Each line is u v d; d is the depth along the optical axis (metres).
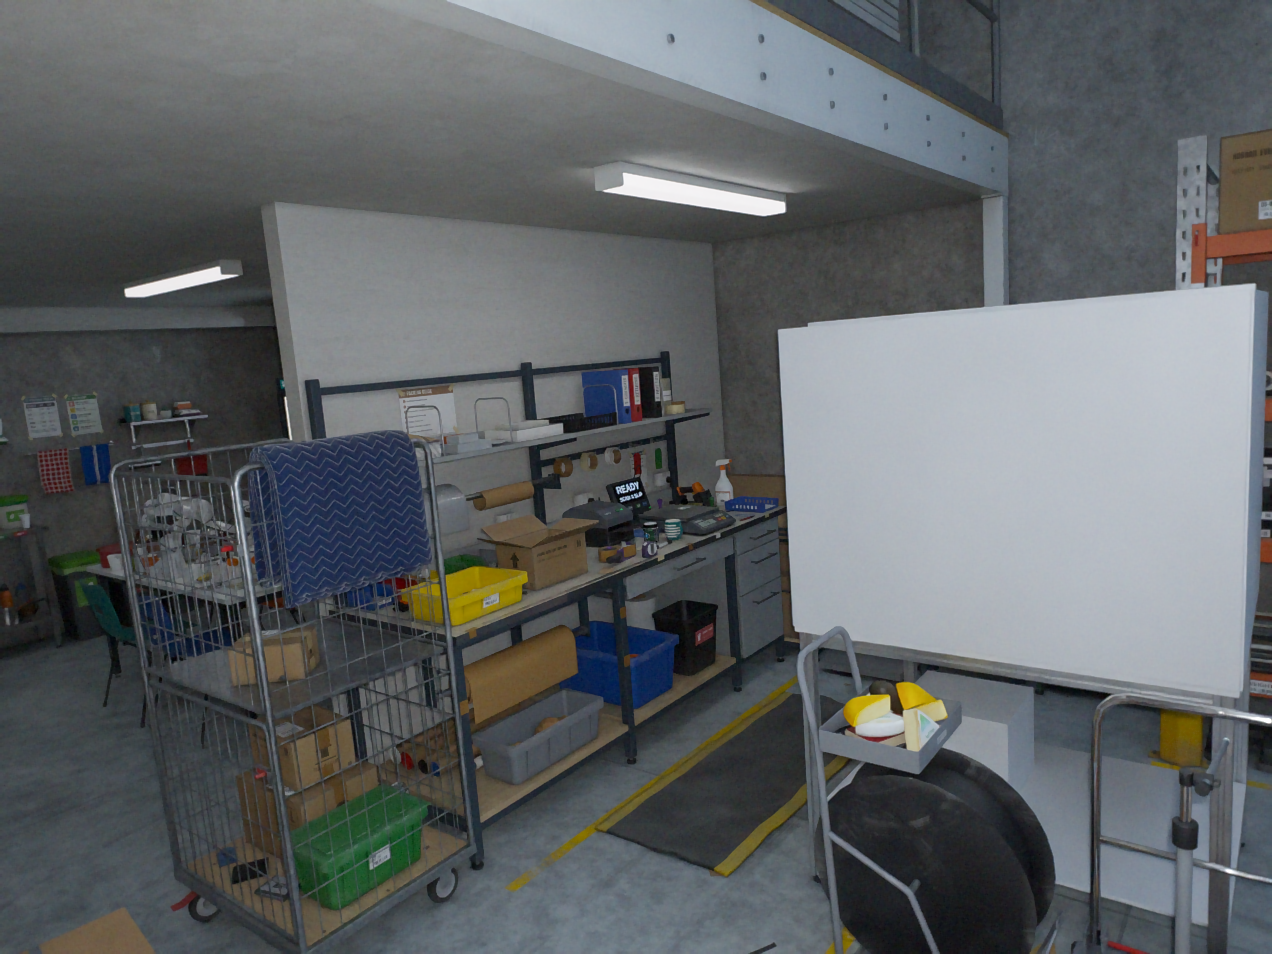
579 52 1.860
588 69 1.975
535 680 3.546
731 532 4.356
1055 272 4.348
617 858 3.146
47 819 3.759
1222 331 1.978
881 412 2.499
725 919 2.767
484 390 4.034
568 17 1.795
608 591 3.853
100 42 1.617
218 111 2.081
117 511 2.760
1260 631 3.727
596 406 4.453
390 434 2.621
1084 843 2.634
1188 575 2.098
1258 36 3.721
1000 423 2.305
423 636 3.062
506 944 2.728
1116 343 2.111
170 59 1.727
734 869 3.012
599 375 4.406
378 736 3.627
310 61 1.797
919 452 2.450
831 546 2.665
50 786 4.074
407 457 2.630
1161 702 2.061
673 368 5.228
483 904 2.938
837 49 2.798
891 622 2.586
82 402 6.748
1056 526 2.262
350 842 2.666
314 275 3.328
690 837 3.218
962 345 2.331
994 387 2.299
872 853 2.309
